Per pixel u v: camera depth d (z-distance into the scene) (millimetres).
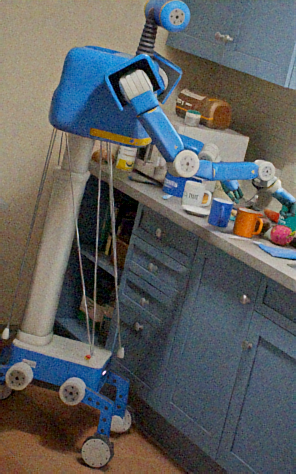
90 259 5906
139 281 5464
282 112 5791
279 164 5765
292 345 4554
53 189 4981
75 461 4956
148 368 5340
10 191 5926
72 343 5189
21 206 5971
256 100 5969
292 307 4592
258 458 4655
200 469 5050
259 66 5417
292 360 4558
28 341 5051
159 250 5362
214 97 5859
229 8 5656
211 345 4982
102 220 6111
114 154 6134
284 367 4591
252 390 4731
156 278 5354
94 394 4953
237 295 4878
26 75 5823
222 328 4934
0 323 6068
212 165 4838
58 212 4980
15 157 5896
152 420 5378
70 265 6090
